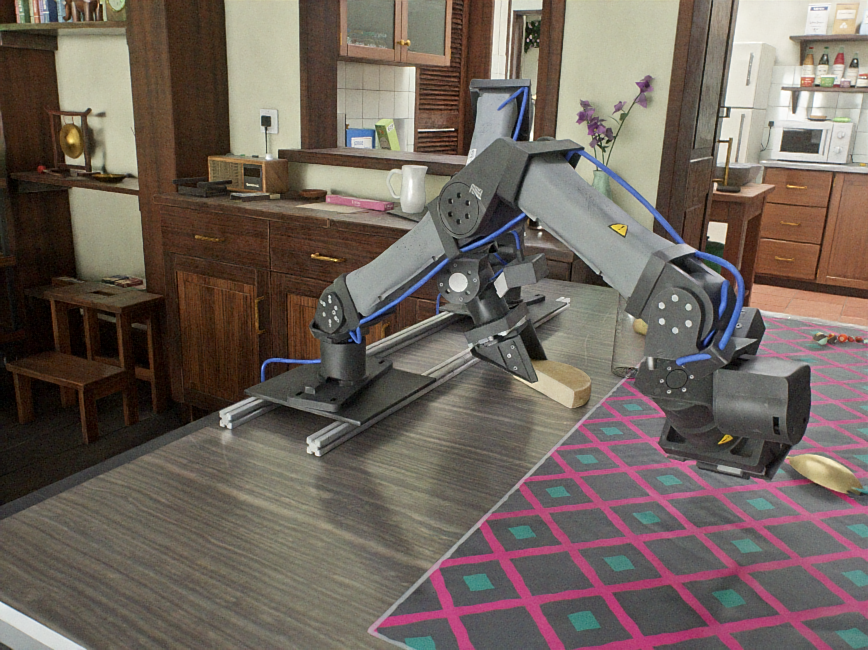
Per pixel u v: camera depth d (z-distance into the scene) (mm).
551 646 596
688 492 842
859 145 5373
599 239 708
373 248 2178
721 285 670
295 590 653
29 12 3178
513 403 1075
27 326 3498
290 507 784
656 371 703
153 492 803
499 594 656
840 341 1409
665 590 670
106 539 717
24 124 3323
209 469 856
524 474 871
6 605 623
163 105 2721
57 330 2882
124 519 751
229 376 2615
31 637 634
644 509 803
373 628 609
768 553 731
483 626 615
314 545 719
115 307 2689
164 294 2951
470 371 1195
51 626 599
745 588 677
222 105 2900
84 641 584
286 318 2416
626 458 918
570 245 736
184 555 696
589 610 640
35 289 3456
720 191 3812
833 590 678
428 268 887
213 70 2834
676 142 2112
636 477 872
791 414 627
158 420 2892
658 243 695
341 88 4029
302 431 961
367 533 742
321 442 892
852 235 5104
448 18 4223
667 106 2103
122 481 823
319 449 895
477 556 710
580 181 748
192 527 742
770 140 5654
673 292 656
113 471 844
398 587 662
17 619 618
